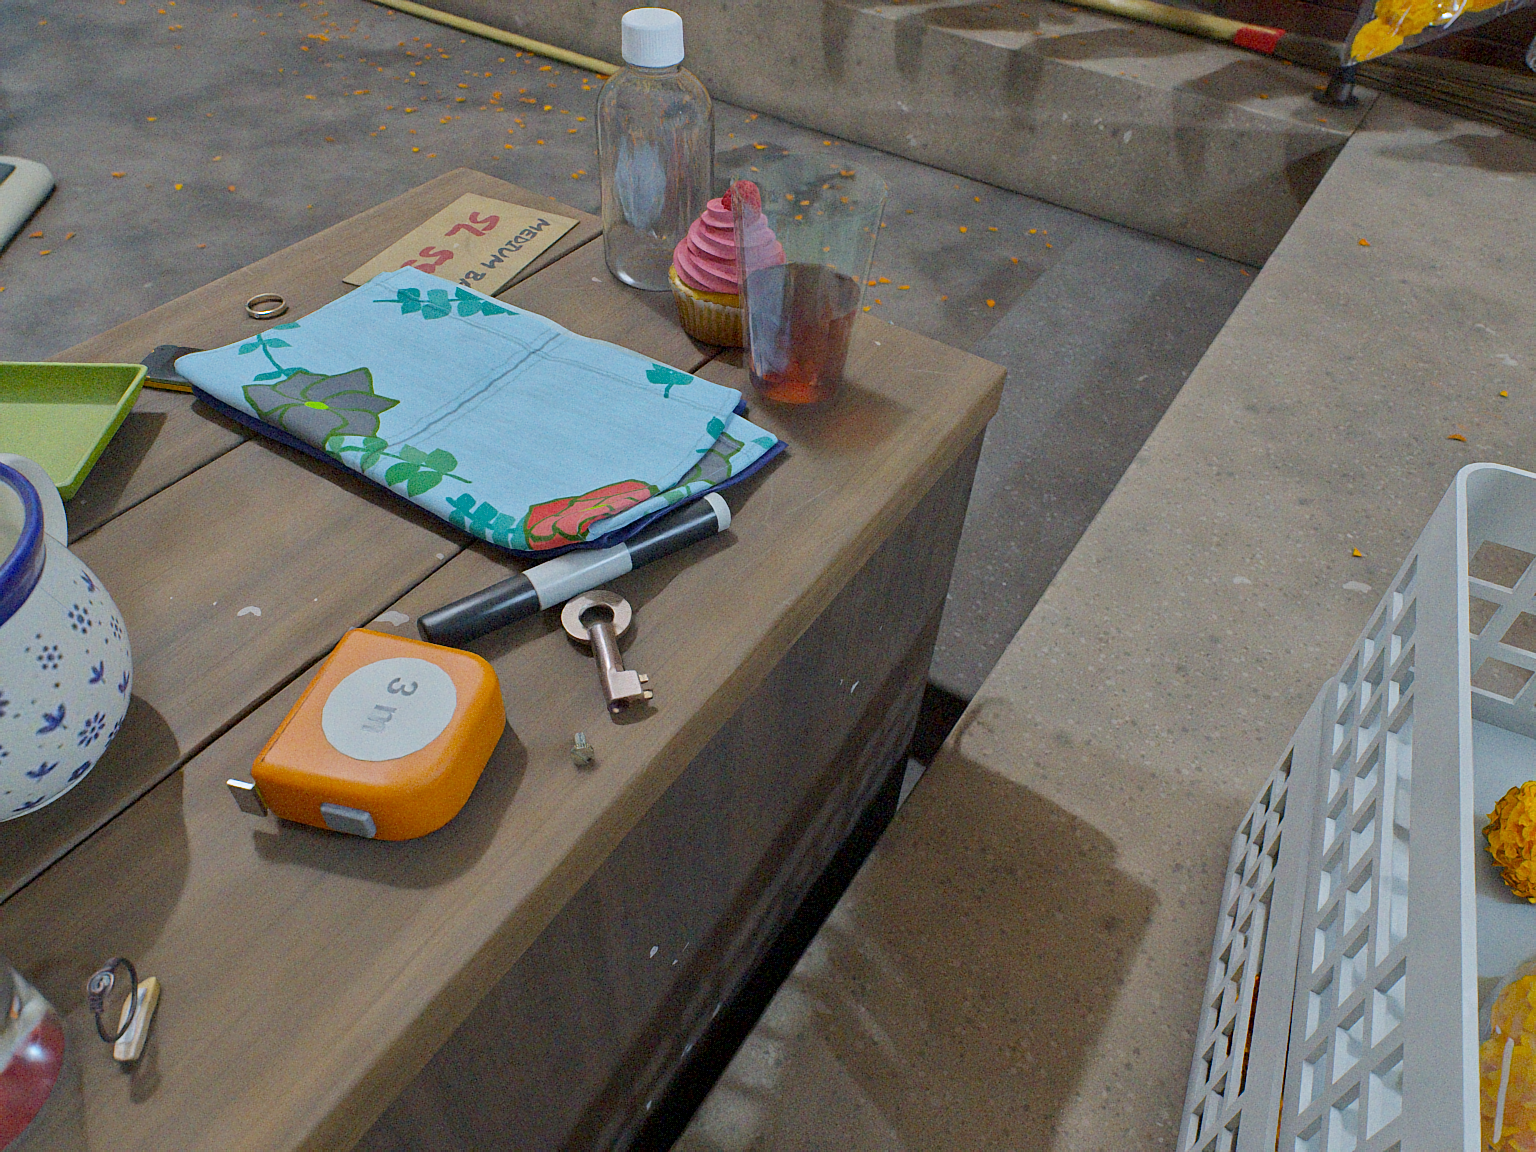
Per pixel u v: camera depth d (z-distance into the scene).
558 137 2.022
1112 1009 0.624
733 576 0.430
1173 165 1.755
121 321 1.513
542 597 0.401
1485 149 1.570
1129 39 1.848
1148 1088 0.593
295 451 0.474
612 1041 0.472
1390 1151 0.321
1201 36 1.877
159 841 0.335
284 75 2.177
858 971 0.634
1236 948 0.584
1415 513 0.962
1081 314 1.414
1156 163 1.768
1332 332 1.180
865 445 0.495
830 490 0.471
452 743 0.331
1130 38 1.852
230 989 0.303
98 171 1.838
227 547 0.430
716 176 1.931
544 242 0.615
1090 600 0.864
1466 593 0.426
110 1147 0.273
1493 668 0.831
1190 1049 0.609
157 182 1.819
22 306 1.529
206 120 2.006
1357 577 0.898
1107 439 1.219
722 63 2.126
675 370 0.516
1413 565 0.506
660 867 0.429
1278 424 1.051
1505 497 0.493
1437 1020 0.317
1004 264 1.747
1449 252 1.330
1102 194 1.849
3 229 1.632
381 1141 0.321
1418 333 1.187
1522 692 0.553
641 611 0.414
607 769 0.361
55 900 0.319
